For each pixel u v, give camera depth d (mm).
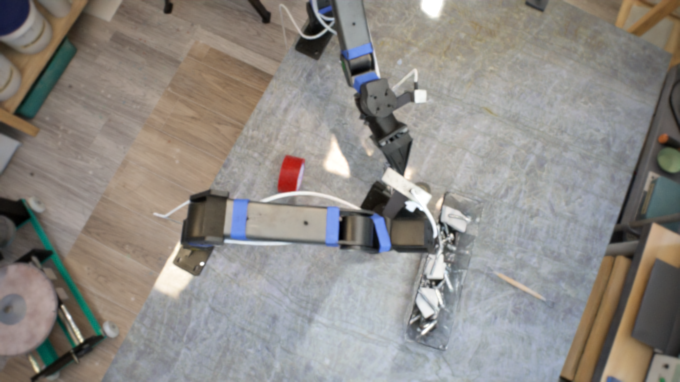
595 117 1159
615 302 1279
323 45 1162
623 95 1175
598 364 1140
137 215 1879
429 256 1027
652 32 1888
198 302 1033
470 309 1051
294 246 1066
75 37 2034
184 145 1947
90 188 1897
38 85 1887
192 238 657
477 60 1180
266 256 1059
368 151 1119
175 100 1987
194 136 1957
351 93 1149
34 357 1751
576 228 1098
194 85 2004
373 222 714
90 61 2013
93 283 1818
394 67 1167
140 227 1870
